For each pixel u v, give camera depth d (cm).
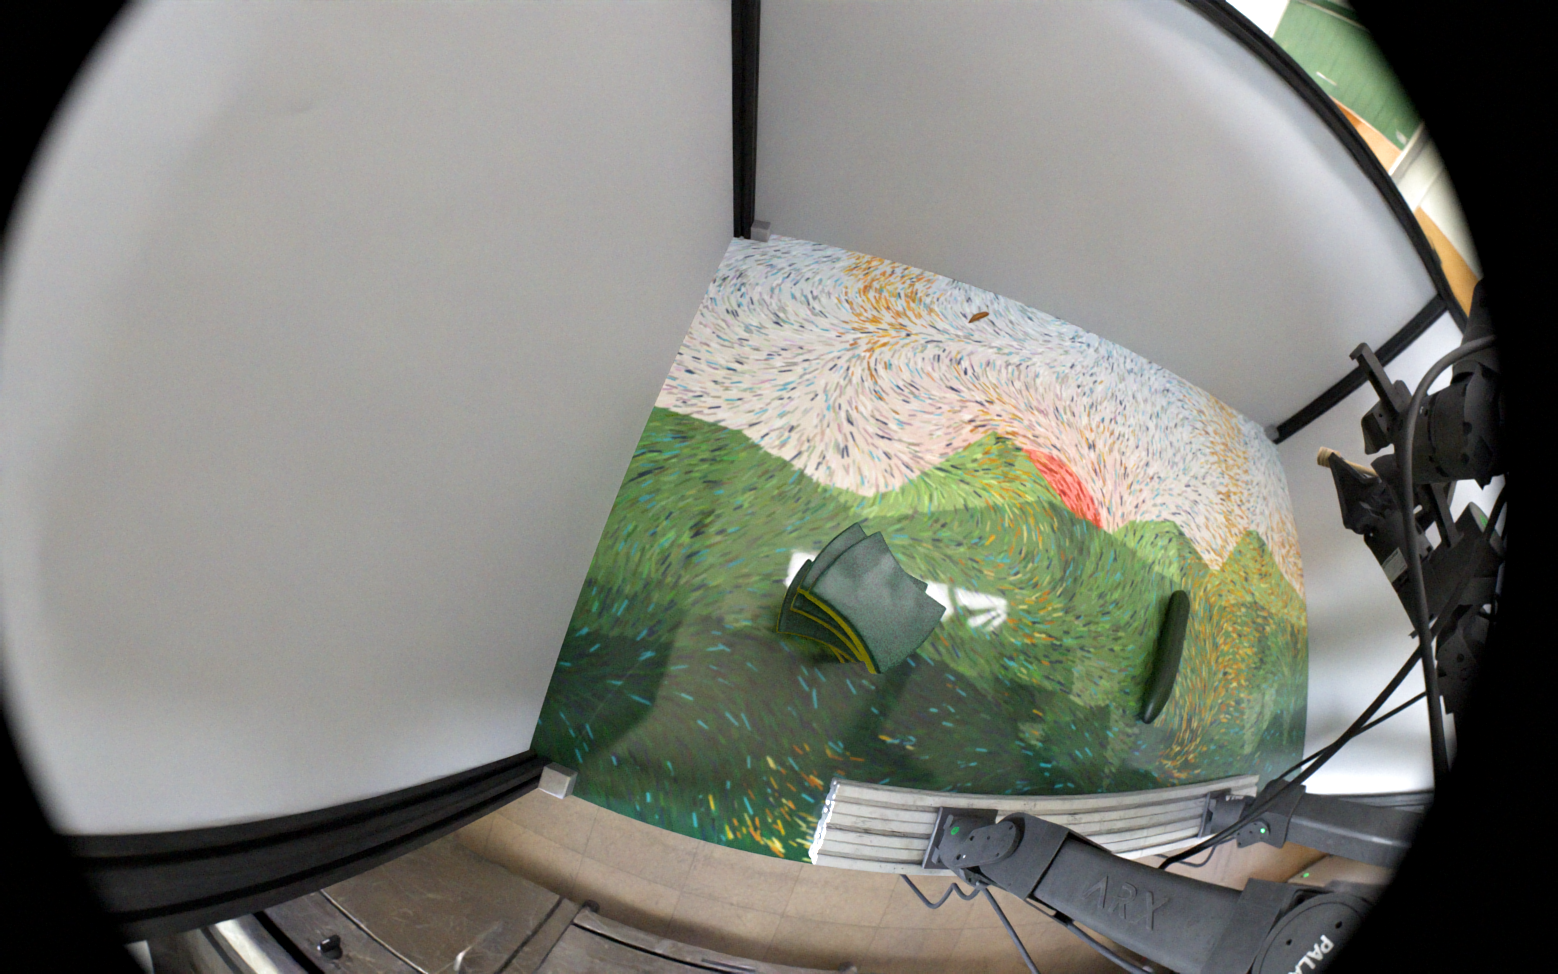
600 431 41.5
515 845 92.8
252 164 6.2
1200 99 21.3
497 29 12.5
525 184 20.4
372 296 13.7
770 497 50.0
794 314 61.6
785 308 62.1
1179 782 31.4
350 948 26.8
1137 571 44.9
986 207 52.0
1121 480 50.6
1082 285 55.8
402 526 18.9
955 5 28.1
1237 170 24.9
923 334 60.5
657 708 40.5
